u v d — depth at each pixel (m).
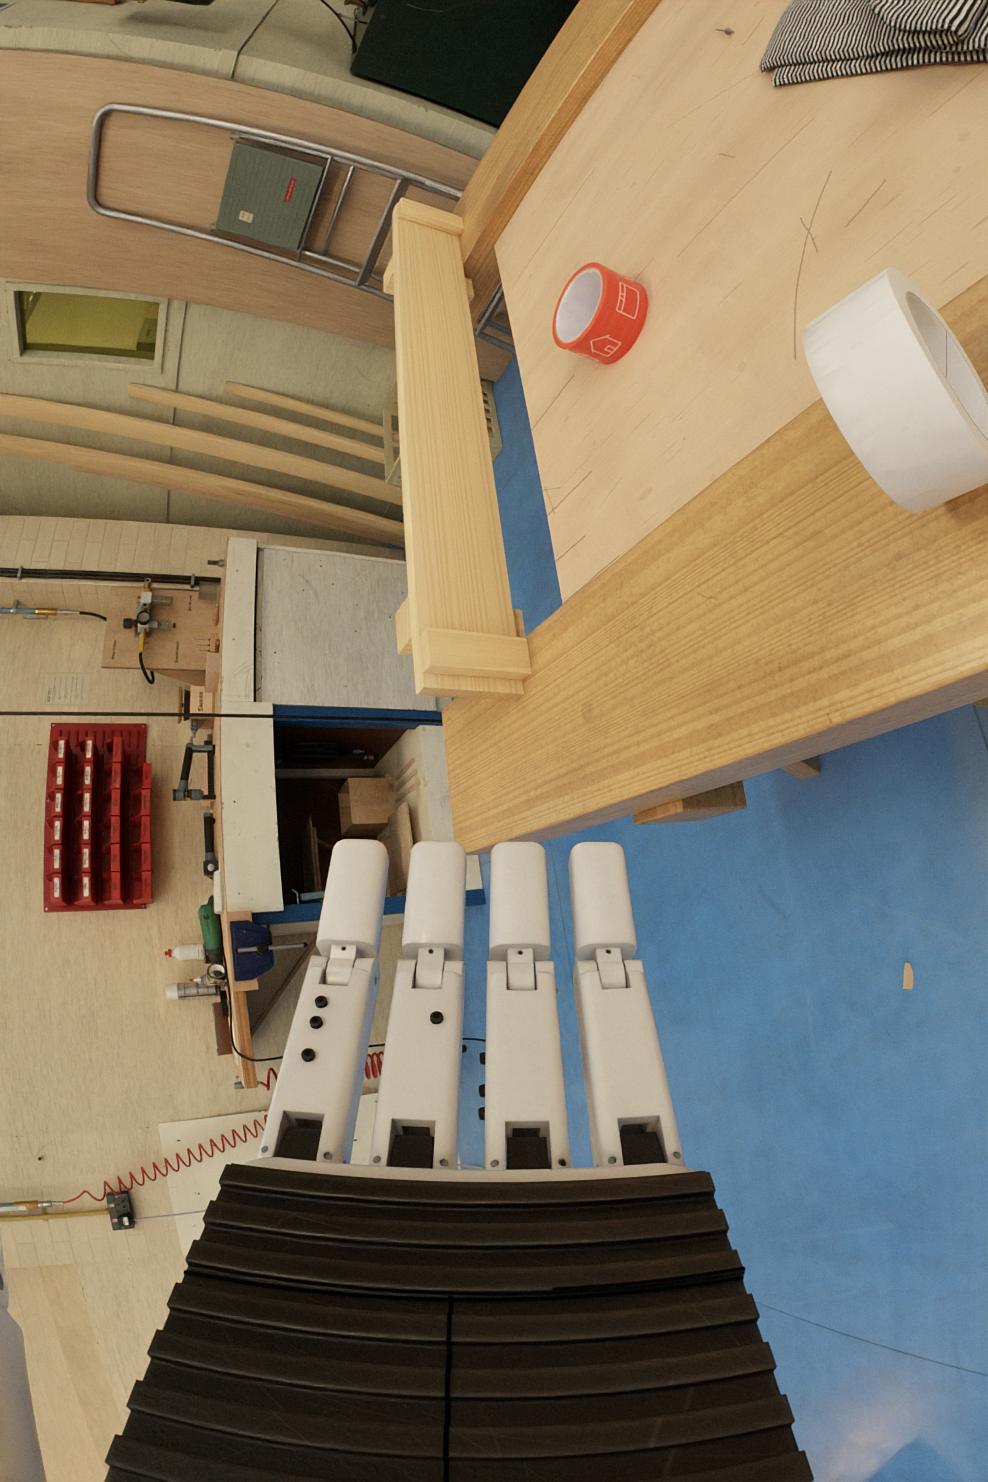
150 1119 1.964
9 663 2.175
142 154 1.054
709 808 0.565
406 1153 0.095
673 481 0.482
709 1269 0.063
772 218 0.355
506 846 0.151
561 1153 0.095
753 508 0.376
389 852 2.519
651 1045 0.113
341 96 1.084
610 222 0.528
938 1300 0.708
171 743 2.452
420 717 2.278
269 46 0.978
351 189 1.312
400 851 2.293
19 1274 1.663
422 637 0.590
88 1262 1.646
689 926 1.316
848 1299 0.859
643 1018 0.119
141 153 1.050
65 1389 1.538
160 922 2.225
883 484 0.226
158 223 1.246
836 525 0.322
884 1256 0.818
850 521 0.314
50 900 2.020
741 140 0.362
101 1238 1.706
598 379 0.565
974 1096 0.739
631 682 0.493
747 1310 0.056
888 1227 0.824
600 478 0.569
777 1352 0.970
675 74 0.409
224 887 1.752
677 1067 1.329
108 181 1.095
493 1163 0.093
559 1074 0.109
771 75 0.317
